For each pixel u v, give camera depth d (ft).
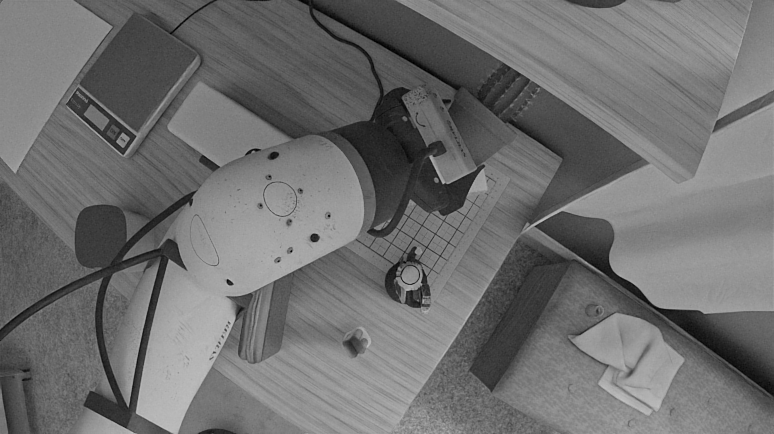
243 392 2.927
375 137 1.526
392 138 1.555
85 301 5.077
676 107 0.959
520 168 2.820
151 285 1.449
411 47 2.872
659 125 0.952
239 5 2.947
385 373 2.656
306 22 2.931
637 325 3.628
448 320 2.700
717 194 1.826
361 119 2.847
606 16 0.985
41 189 2.770
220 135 2.496
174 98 2.857
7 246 5.143
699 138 0.950
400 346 2.678
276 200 1.241
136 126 2.724
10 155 2.783
